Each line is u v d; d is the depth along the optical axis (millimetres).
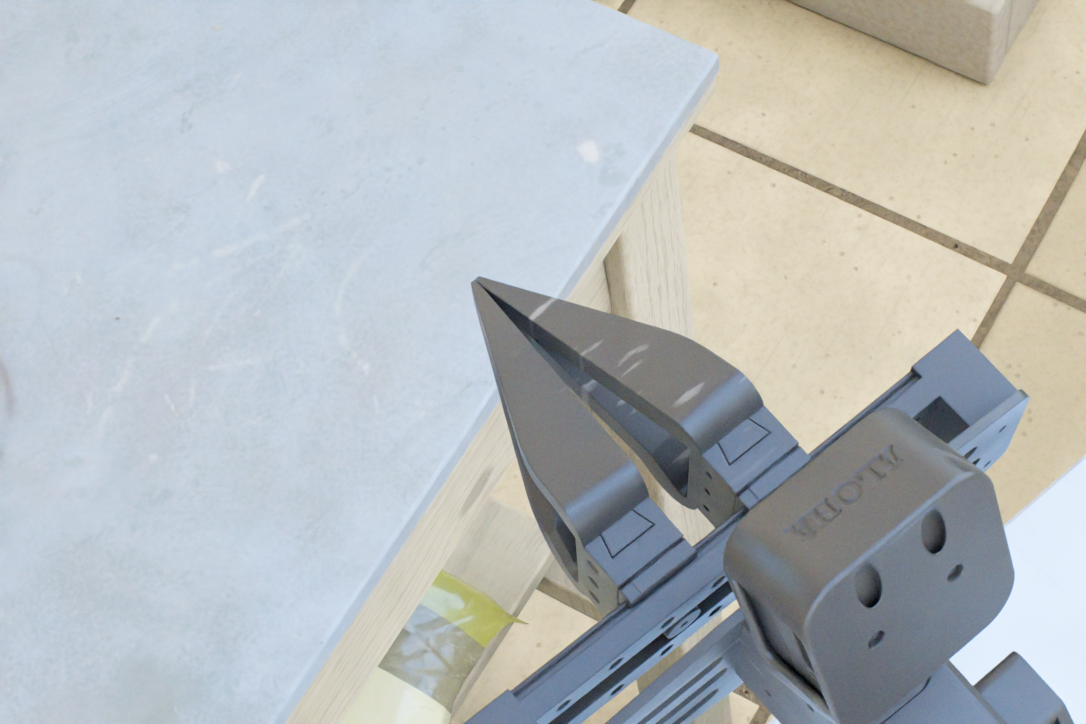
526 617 1599
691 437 483
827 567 379
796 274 1707
